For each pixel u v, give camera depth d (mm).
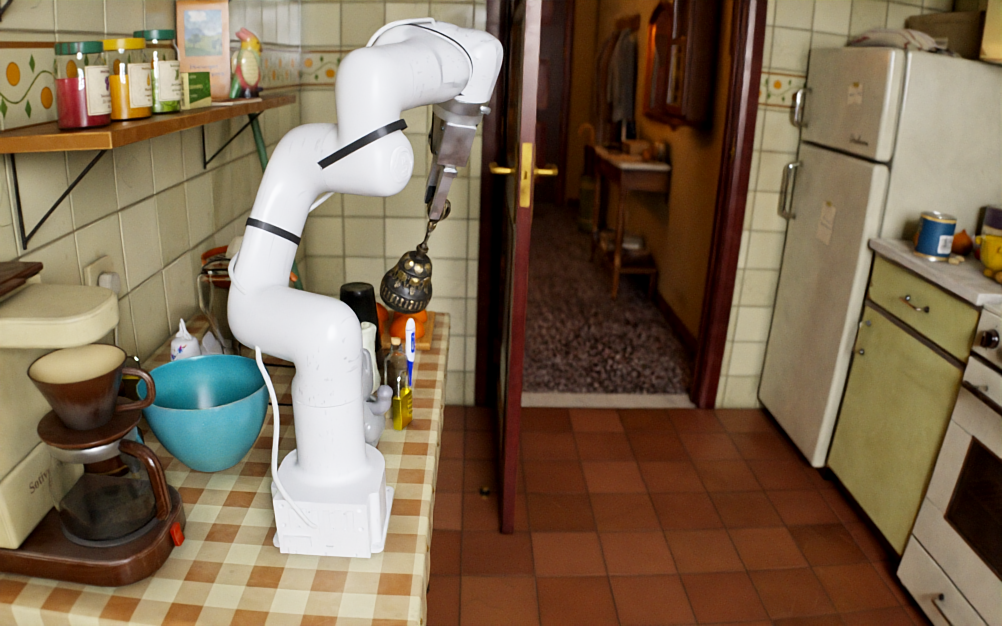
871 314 1959
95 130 733
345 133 724
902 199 1916
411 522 831
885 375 1871
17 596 638
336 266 2542
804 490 2225
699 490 2229
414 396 1151
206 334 1259
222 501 845
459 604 1712
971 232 1956
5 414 642
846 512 2098
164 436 841
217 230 1609
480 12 2243
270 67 1947
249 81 1313
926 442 1653
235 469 916
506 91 2385
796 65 2318
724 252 2556
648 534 2007
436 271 2559
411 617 679
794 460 2408
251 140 1825
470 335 2652
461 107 914
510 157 2169
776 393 2562
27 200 841
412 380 1208
